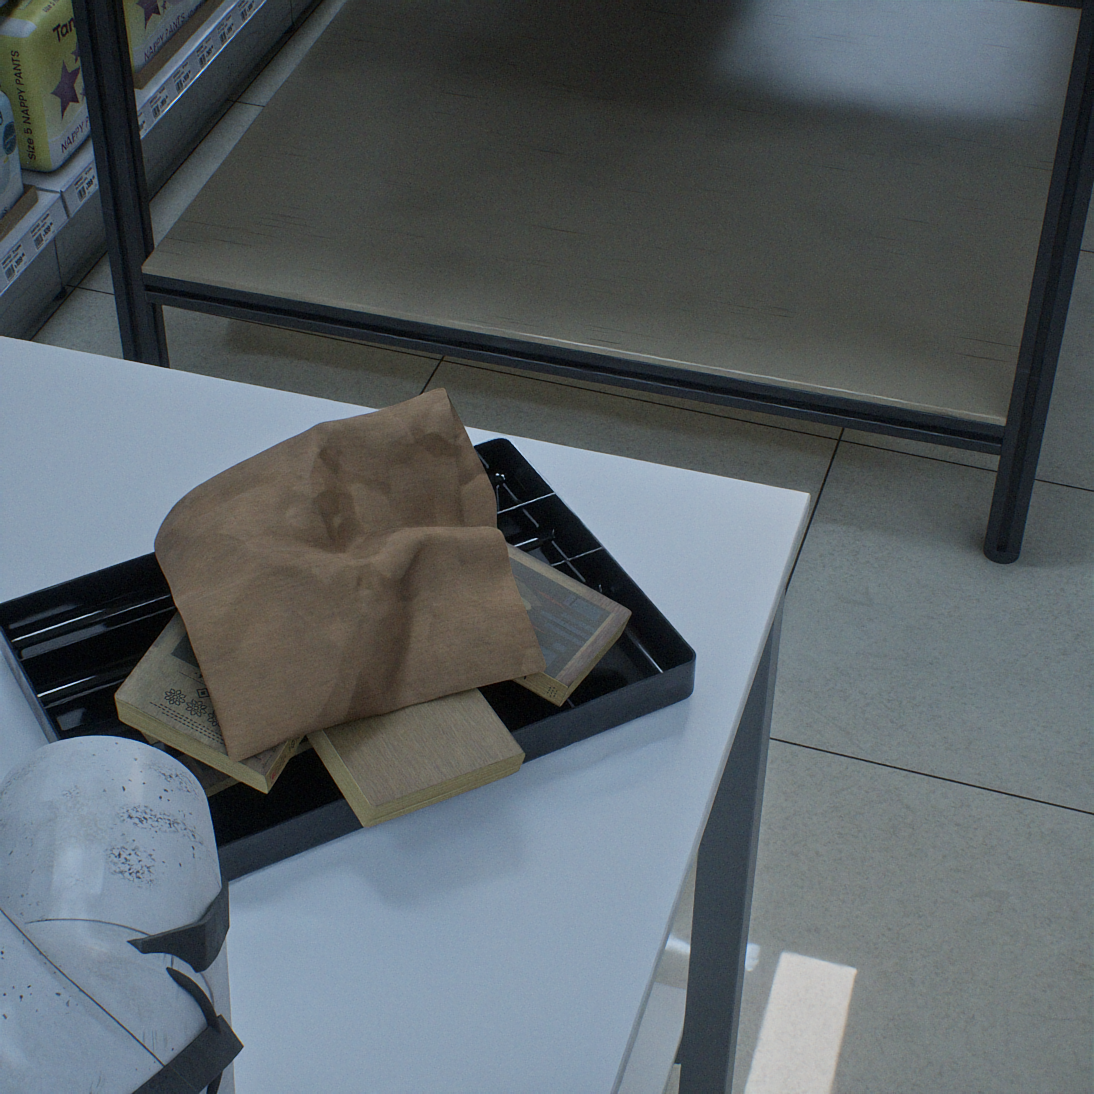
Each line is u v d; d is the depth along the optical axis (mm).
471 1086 1257
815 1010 2344
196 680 1374
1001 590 2855
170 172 3624
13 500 1652
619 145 3244
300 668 1356
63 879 869
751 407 2849
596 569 1566
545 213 3102
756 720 1757
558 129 3278
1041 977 2380
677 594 1577
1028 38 3505
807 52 3464
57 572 1590
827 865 2498
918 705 2694
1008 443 2769
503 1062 1270
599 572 1570
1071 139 2481
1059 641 2783
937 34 3513
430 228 3070
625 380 2880
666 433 3102
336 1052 1274
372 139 3252
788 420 3127
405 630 1417
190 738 1341
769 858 2505
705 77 3401
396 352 3245
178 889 891
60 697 1490
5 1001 796
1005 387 2798
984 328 2896
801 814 2557
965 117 3314
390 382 3189
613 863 1384
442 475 1488
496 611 1434
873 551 2912
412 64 3426
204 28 3607
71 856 878
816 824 2545
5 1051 791
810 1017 2337
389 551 1415
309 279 2972
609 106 3331
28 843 887
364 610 1393
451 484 1491
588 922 1348
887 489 3011
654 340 2870
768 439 3093
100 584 1541
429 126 3282
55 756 931
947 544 2924
